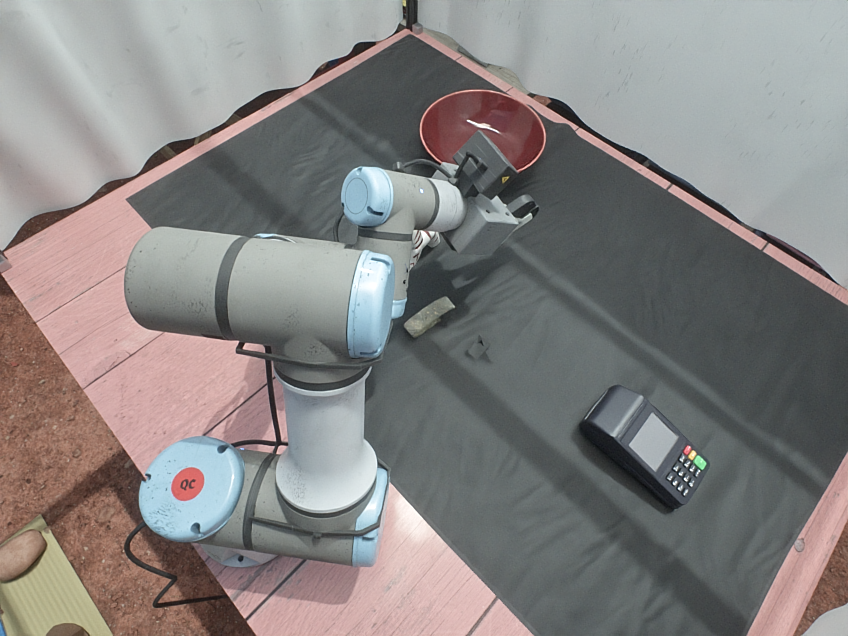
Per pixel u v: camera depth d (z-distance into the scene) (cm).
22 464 143.5
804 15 63.6
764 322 76.0
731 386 70.4
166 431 64.7
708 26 72.4
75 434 148.2
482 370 70.4
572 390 69.3
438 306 73.0
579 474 63.5
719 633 55.2
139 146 86.7
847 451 66.2
